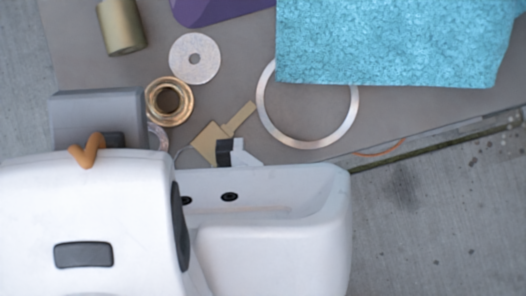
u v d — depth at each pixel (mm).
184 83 572
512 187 1437
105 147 347
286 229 400
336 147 581
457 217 1435
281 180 451
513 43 584
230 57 584
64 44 585
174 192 340
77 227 333
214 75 582
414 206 1436
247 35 585
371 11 577
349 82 575
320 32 579
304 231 400
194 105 582
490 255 1432
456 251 1432
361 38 579
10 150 1442
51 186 331
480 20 562
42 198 332
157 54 584
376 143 581
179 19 583
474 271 1431
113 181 330
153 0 586
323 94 583
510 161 1439
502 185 1438
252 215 431
